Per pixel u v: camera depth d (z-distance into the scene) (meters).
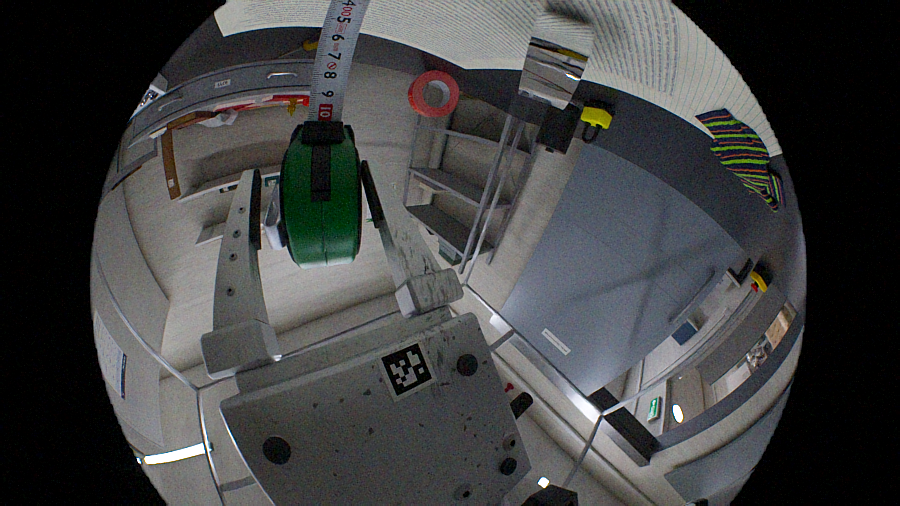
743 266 0.770
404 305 0.070
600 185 0.863
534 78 0.117
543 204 1.227
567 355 1.317
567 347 1.302
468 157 1.541
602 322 1.067
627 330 0.945
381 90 1.144
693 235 0.550
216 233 0.841
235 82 0.255
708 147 0.107
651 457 0.834
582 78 0.183
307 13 0.075
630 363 0.951
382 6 0.098
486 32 0.148
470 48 0.208
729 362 0.854
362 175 0.076
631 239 0.824
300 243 0.063
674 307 0.700
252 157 0.871
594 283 1.057
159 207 0.451
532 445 1.635
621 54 0.083
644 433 0.977
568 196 1.024
